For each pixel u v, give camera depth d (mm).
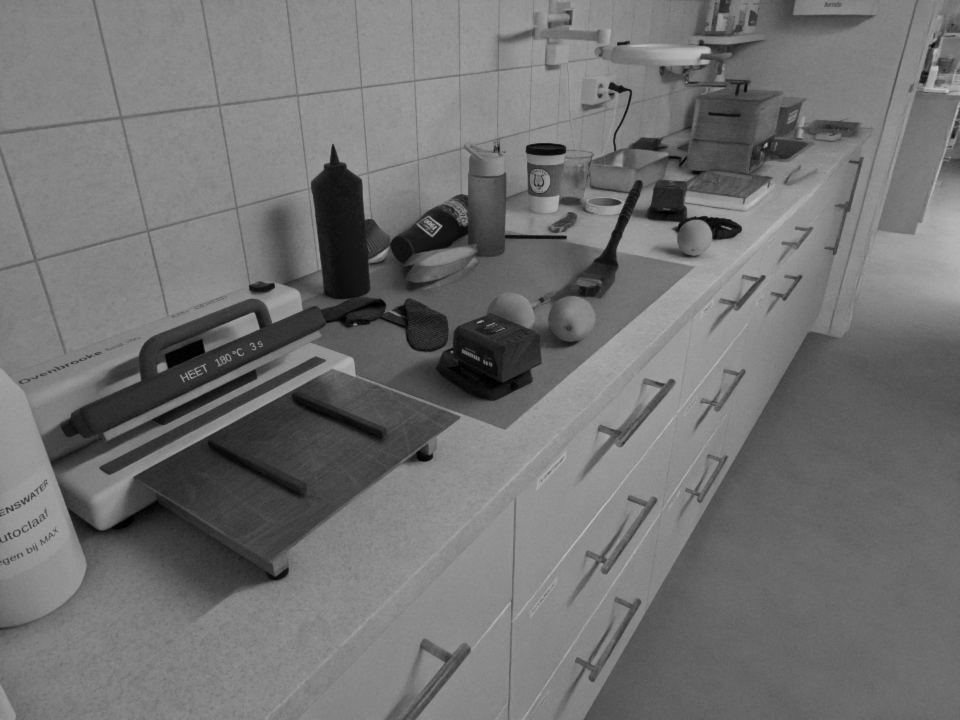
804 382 2664
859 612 1647
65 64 794
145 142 897
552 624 975
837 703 1432
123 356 660
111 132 858
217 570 567
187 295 1010
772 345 2073
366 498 650
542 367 885
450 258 1156
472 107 1473
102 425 583
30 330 840
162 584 553
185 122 936
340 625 515
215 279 1044
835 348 2929
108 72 836
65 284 860
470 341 807
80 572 549
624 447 1042
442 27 1324
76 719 448
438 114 1383
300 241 1166
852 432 2347
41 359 860
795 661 1524
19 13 744
